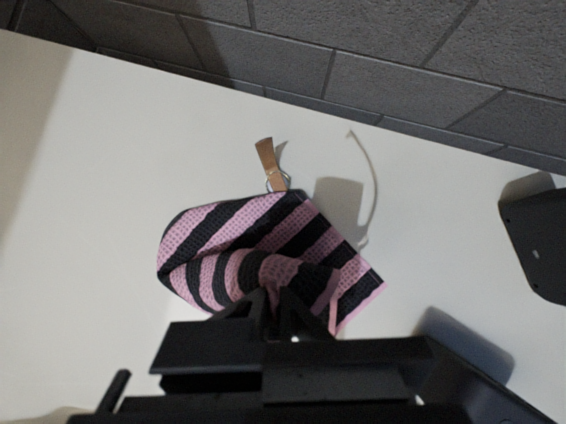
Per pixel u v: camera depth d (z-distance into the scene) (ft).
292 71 2.054
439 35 1.391
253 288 0.427
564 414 0.827
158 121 0.958
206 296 0.638
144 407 0.214
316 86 2.167
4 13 1.750
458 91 1.771
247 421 0.180
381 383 0.202
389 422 0.173
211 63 2.255
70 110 0.976
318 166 0.920
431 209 0.892
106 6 1.895
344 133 0.924
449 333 0.859
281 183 0.887
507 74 1.522
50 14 2.023
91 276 0.925
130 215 0.936
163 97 0.964
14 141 0.976
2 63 1.002
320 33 1.598
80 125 0.969
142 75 0.974
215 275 0.637
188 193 0.933
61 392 0.899
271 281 0.395
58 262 0.934
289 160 0.926
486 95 1.736
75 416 0.191
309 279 0.472
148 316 0.906
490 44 1.364
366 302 0.868
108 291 0.919
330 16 1.459
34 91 0.988
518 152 2.319
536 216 0.747
